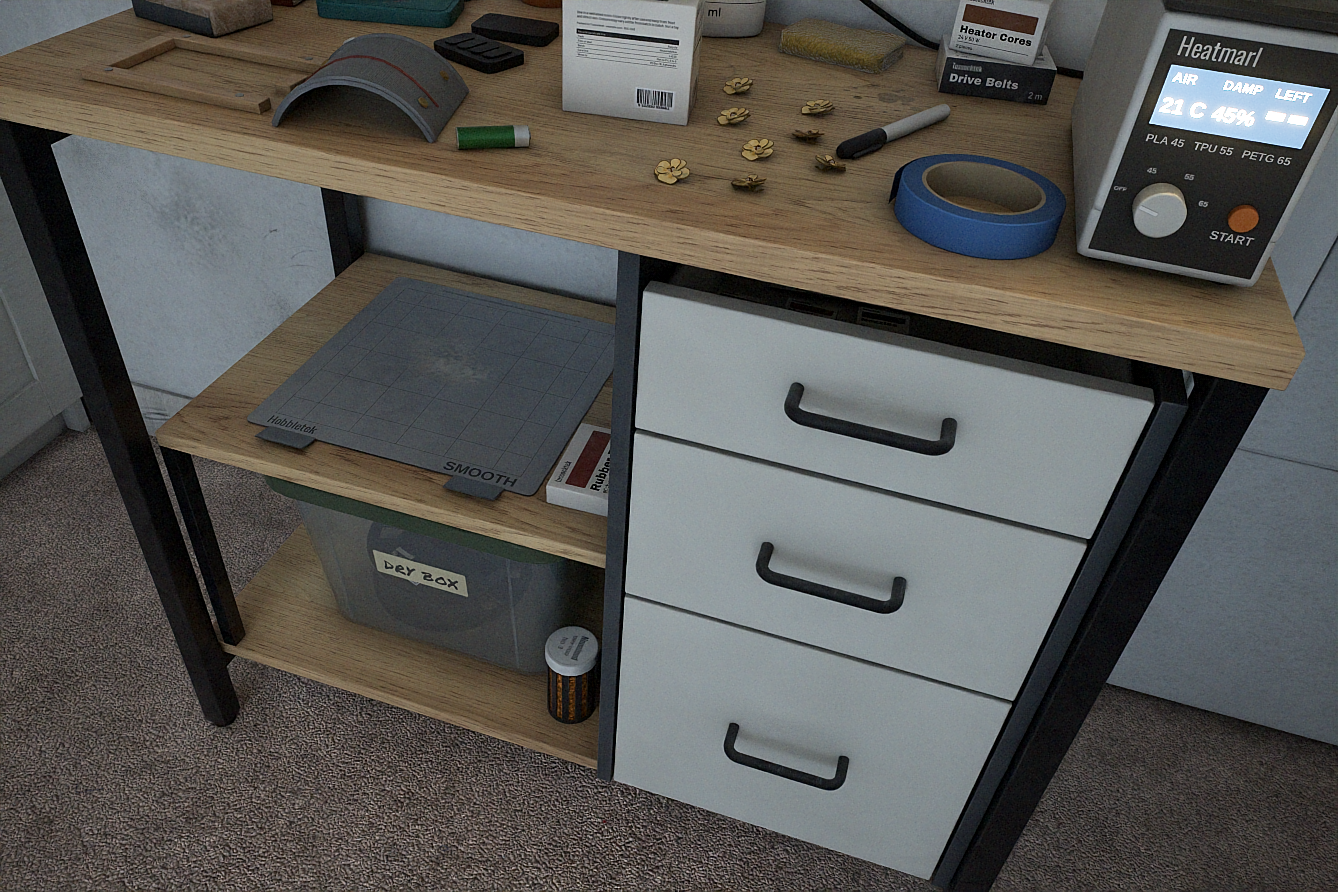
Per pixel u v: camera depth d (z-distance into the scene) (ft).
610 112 2.432
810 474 2.405
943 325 2.845
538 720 3.661
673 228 2.028
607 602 2.906
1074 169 2.269
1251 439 3.562
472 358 3.591
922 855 3.184
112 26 2.699
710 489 2.517
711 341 2.249
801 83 2.721
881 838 3.196
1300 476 3.591
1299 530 3.722
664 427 2.441
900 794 3.030
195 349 4.934
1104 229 1.931
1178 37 1.702
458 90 2.445
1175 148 1.807
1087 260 2.022
